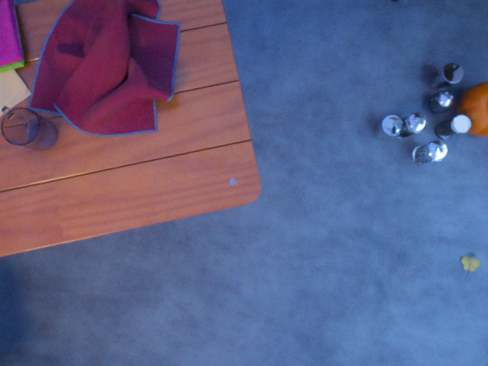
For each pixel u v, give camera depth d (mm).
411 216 1518
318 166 1534
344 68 1573
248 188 752
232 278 1490
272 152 1538
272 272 1494
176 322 1473
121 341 1465
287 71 1570
